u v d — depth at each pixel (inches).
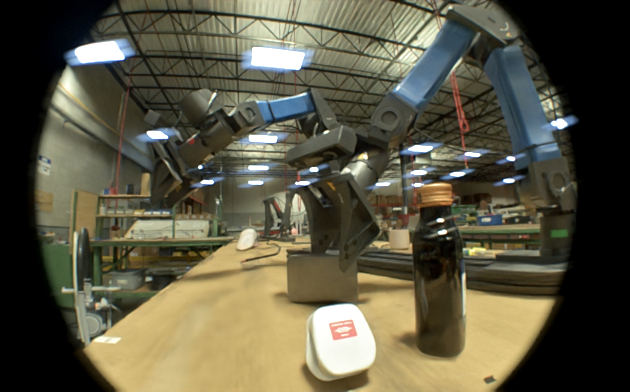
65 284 88.02
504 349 6.31
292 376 6.32
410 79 14.67
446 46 14.11
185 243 104.15
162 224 188.78
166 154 17.25
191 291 15.73
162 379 5.83
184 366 6.64
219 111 19.55
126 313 97.91
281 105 22.94
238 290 16.09
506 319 8.52
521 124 12.32
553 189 10.79
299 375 6.36
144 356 6.97
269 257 33.64
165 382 5.70
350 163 15.34
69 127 189.99
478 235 88.89
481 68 15.01
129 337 8.24
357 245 12.65
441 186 7.63
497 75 13.38
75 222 94.38
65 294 87.24
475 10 12.88
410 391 5.28
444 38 14.14
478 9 12.82
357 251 12.62
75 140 201.74
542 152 11.43
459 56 14.23
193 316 11.04
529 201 12.82
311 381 6.06
